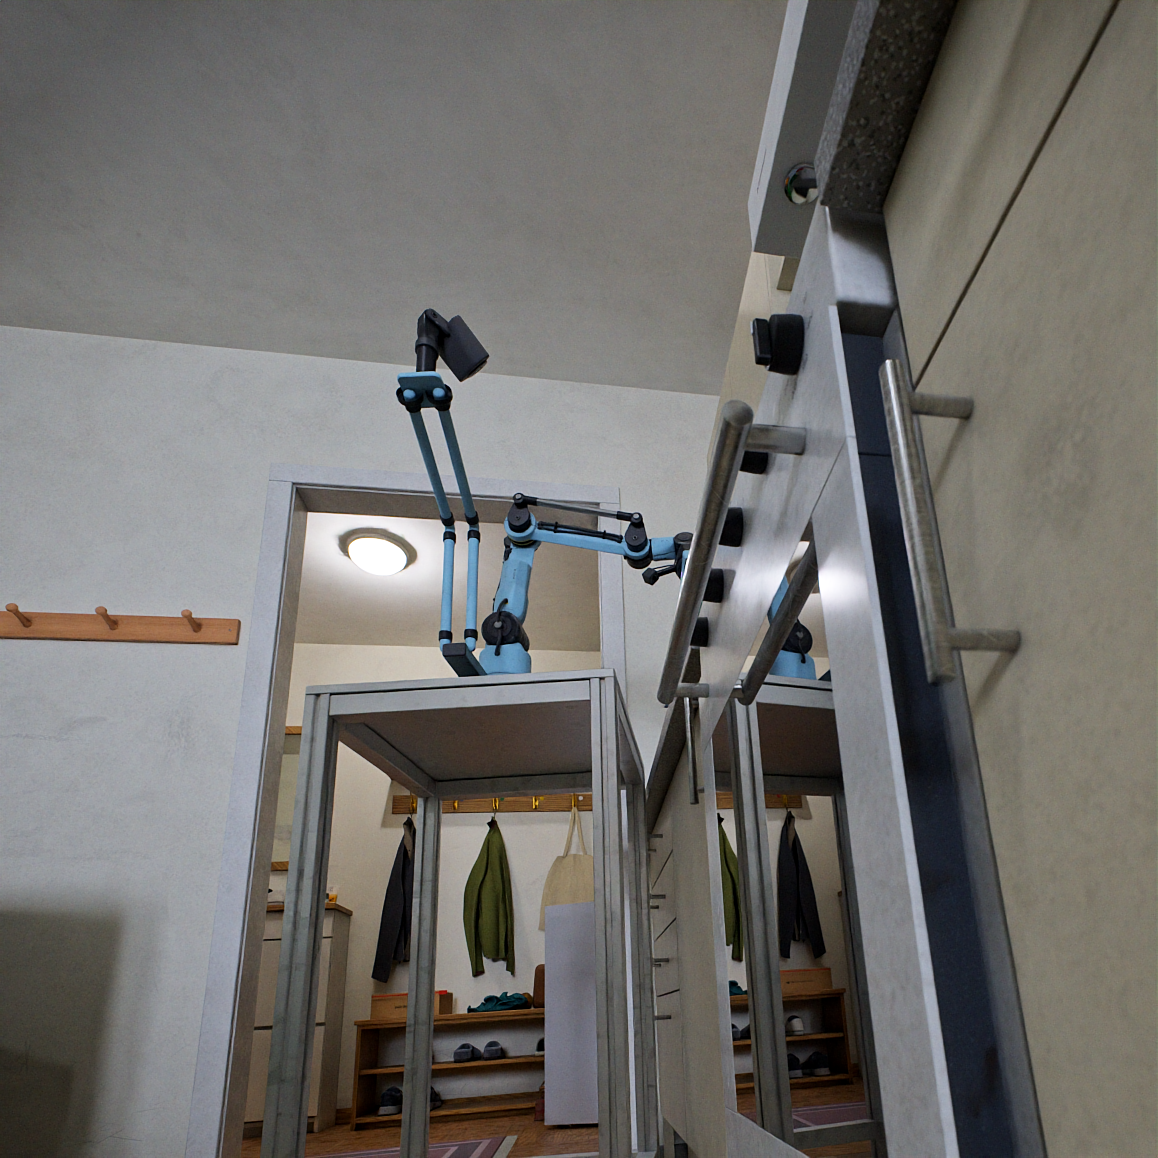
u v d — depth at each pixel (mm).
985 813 366
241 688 1992
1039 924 308
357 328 2248
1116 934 263
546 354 2379
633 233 2031
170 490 2115
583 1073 2782
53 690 1902
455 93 1701
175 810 1873
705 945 1138
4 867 1767
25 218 1894
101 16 1536
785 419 566
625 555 1504
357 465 2248
